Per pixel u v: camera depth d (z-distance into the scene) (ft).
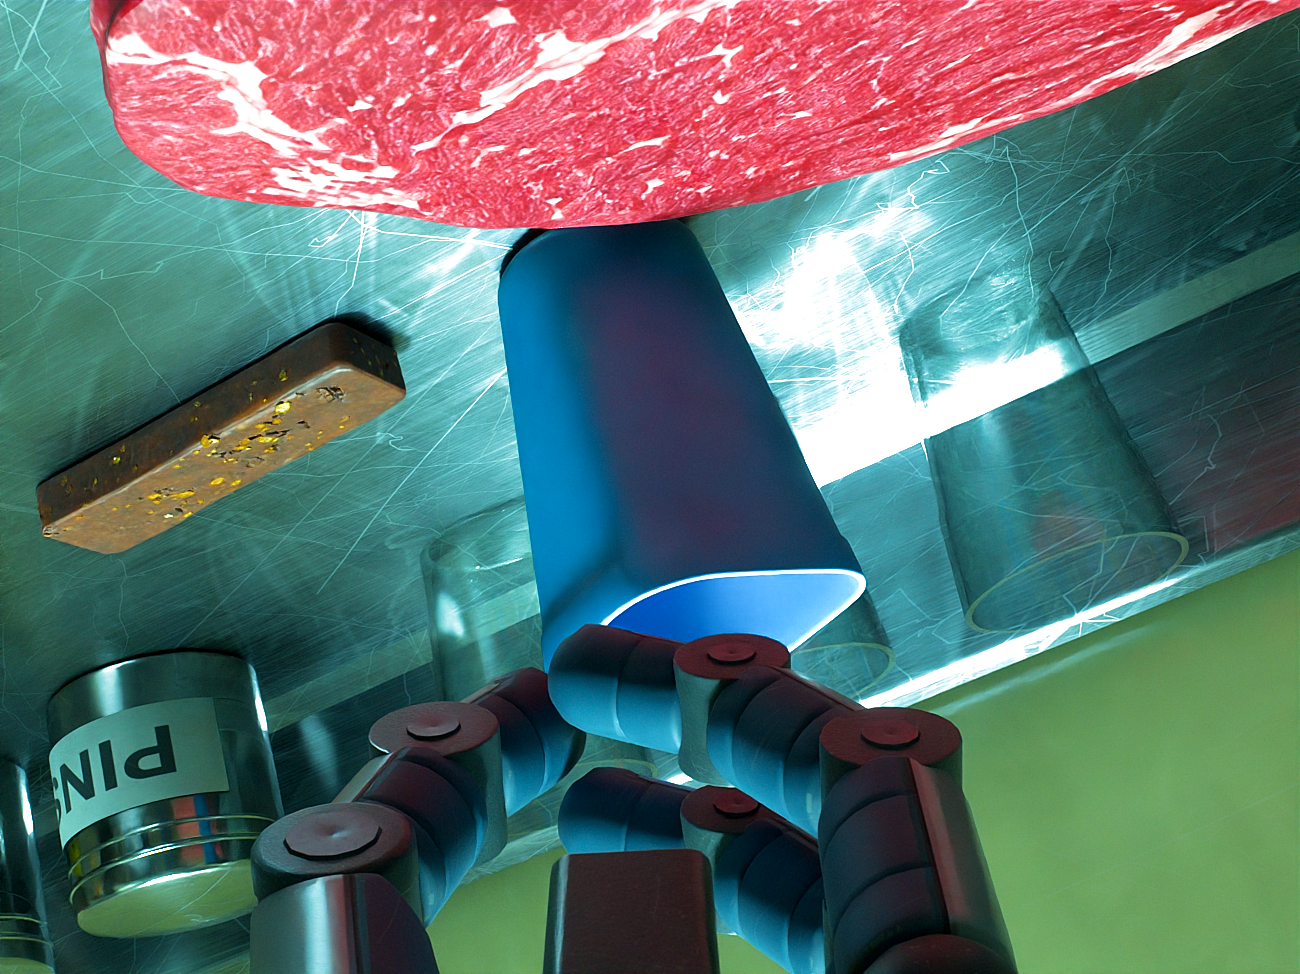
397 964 0.717
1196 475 1.865
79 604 1.873
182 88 1.144
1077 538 1.900
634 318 1.425
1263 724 1.871
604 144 1.306
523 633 2.144
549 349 1.441
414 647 2.182
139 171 1.300
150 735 1.979
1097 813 1.918
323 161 1.245
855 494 2.015
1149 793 1.901
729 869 0.878
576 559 1.384
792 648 1.504
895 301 1.763
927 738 0.793
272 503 1.791
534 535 1.445
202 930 2.228
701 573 1.315
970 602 1.930
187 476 1.602
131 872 1.927
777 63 1.271
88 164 1.279
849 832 0.735
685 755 0.887
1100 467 1.908
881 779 0.756
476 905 2.191
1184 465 1.872
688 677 0.871
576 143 1.298
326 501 1.817
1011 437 1.956
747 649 0.887
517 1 1.148
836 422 1.966
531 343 1.462
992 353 1.918
